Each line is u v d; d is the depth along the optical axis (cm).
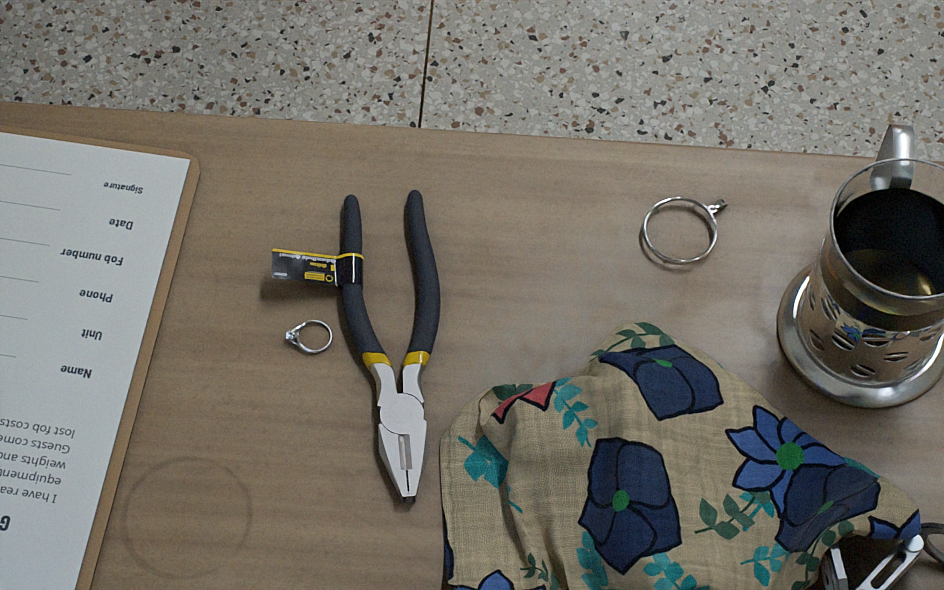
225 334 101.9
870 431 99.2
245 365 101.0
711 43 199.8
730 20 201.1
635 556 92.0
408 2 202.3
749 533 94.9
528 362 101.1
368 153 107.0
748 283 103.2
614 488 94.0
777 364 101.0
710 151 107.0
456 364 101.0
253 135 107.6
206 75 198.1
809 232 104.6
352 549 96.4
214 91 197.2
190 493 97.8
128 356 100.7
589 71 198.2
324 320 102.2
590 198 105.6
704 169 106.5
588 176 106.3
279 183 106.1
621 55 199.1
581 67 198.5
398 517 97.1
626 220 105.0
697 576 91.3
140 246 103.7
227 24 201.1
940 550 96.2
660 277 103.4
